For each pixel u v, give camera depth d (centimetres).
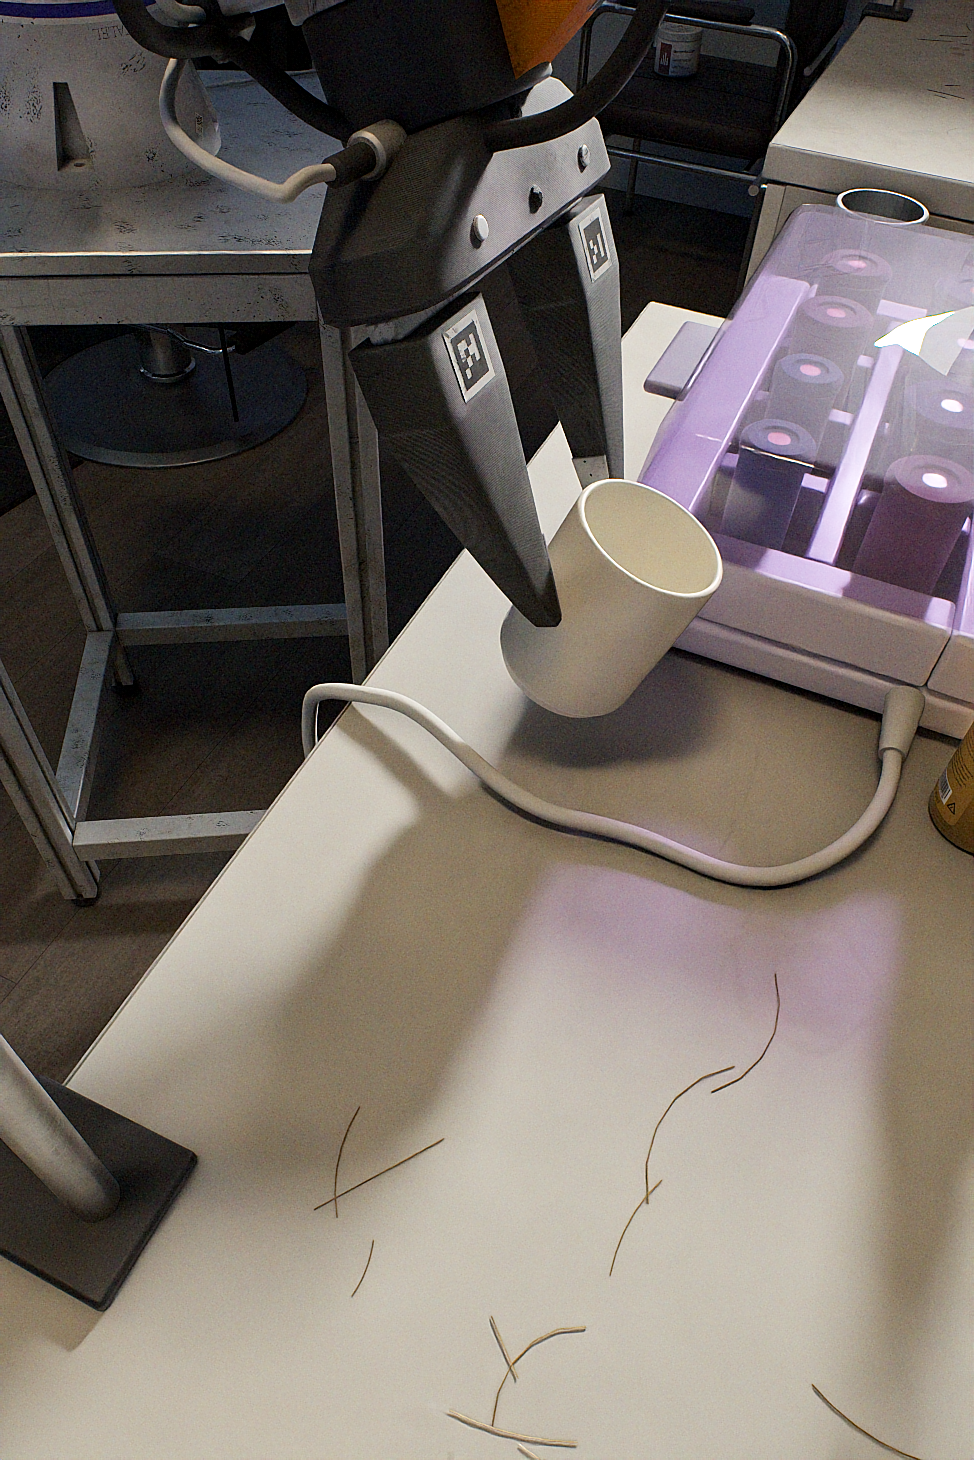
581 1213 28.0
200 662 161.5
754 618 39.8
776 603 38.9
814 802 38.3
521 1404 24.9
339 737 39.4
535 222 26.8
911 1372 25.8
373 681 41.5
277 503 190.7
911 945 34.3
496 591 45.6
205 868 135.5
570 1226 27.8
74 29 70.6
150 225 72.9
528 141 24.2
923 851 37.0
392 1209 27.9
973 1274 27.4
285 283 72.9
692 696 41.8
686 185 295.5
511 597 31.1
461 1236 27.5
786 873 35.1
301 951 33.1
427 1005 32.0
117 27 71.8
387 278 23.3
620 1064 31.0
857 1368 25.8
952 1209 28.5
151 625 146.6
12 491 188.0
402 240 22.8
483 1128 29.5
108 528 183.3
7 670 158.3
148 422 201.3
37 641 162.9
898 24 118.5
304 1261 26.9
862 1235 27.9
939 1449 24.7
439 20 22.9
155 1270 26.5
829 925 34.7
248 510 188.8
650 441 54.6
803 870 35.1
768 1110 30.2
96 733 134.3
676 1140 29.5
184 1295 26.2
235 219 74.2
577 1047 31.3
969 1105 30.6
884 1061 31.4
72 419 202.3
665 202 299.7
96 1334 25.5
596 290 31.9
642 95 227.1
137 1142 28.1
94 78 72.8
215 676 159.5
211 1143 28.8
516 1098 30.1
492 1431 24.5
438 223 23.1
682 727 40.6
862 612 37.6
